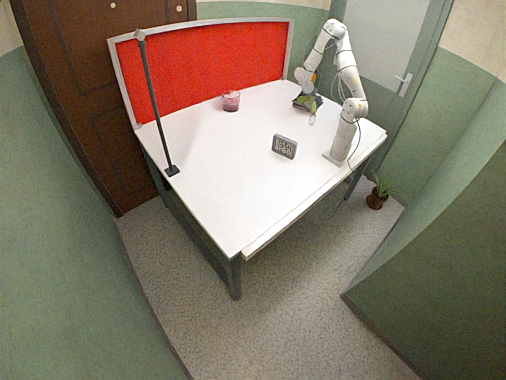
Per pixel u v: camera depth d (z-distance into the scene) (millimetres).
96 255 838
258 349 1113
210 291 1342
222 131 1198
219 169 989
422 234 685
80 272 595
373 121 1799
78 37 742
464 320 599
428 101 1320
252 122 1279
